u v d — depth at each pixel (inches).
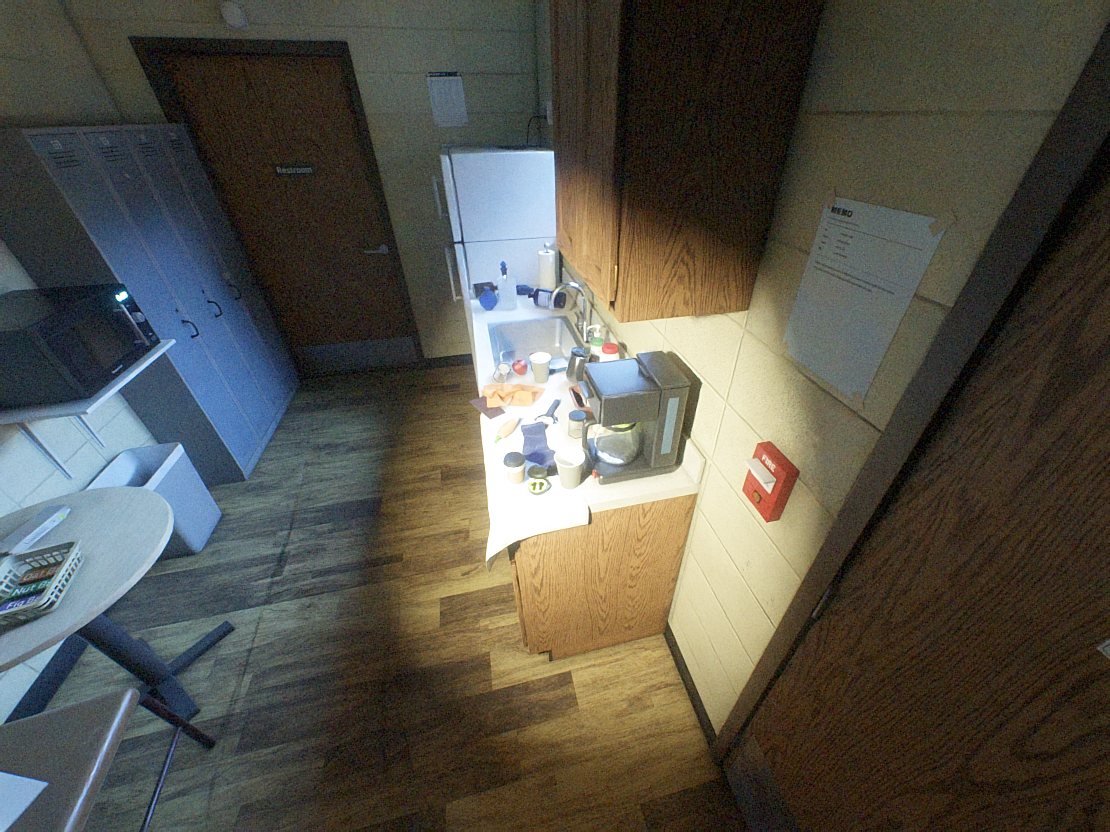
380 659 69.30
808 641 36.00
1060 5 16.04
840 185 26.46
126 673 67.74
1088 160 15.58
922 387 22.77
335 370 145.53
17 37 74.70
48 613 45.18
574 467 47.71
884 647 28.39
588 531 51.45
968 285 19.95
